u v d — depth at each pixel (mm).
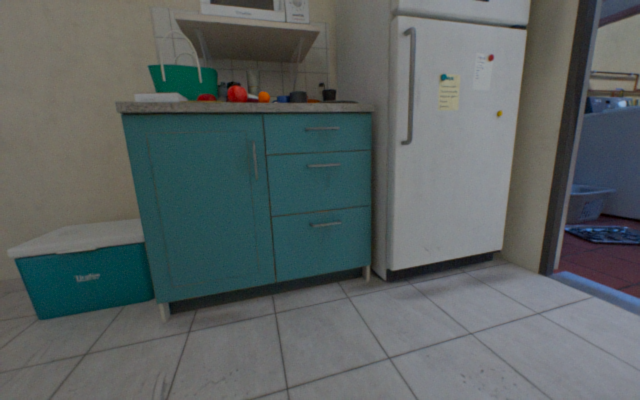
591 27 1019
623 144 1961
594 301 1030
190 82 1090
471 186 1161
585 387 678
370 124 1083
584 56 1038
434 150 1068
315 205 1081
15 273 1302
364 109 1043
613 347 802
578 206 1911
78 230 1188
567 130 1093
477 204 1191
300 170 1034
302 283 1210
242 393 704
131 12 1240
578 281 1172
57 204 1298
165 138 876
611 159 2034
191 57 1309
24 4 1130
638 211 1917
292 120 988
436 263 1241
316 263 1133
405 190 1064
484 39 1037
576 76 1047
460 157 1113
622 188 1988
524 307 1012
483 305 1036
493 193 1207
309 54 1506
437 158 1079
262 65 1445
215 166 938
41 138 1232
